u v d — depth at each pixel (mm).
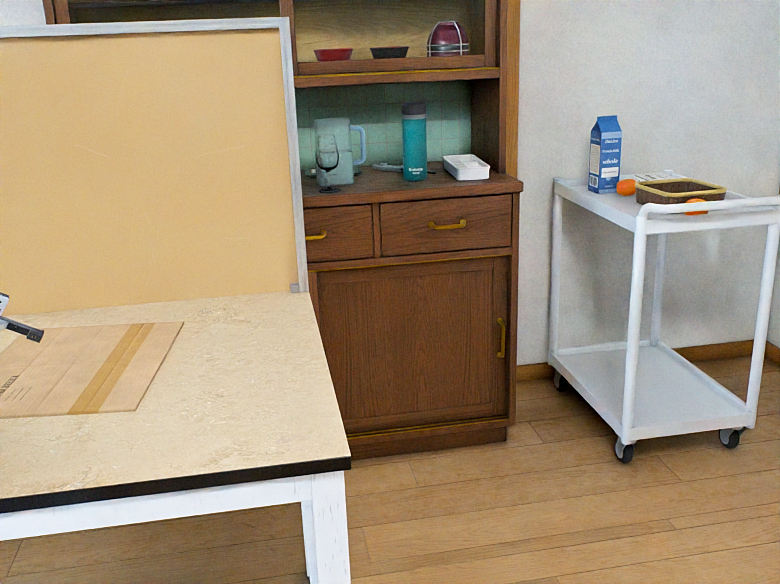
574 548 2019
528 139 2686
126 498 1028
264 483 1057
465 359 2429
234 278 1710
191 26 1523
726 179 2871
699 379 2639
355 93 2515
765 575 1897
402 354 2385
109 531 2159
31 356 1418
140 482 1013
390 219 2210
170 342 1460
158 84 1559
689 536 2050
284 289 1738
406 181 2299
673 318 3014
